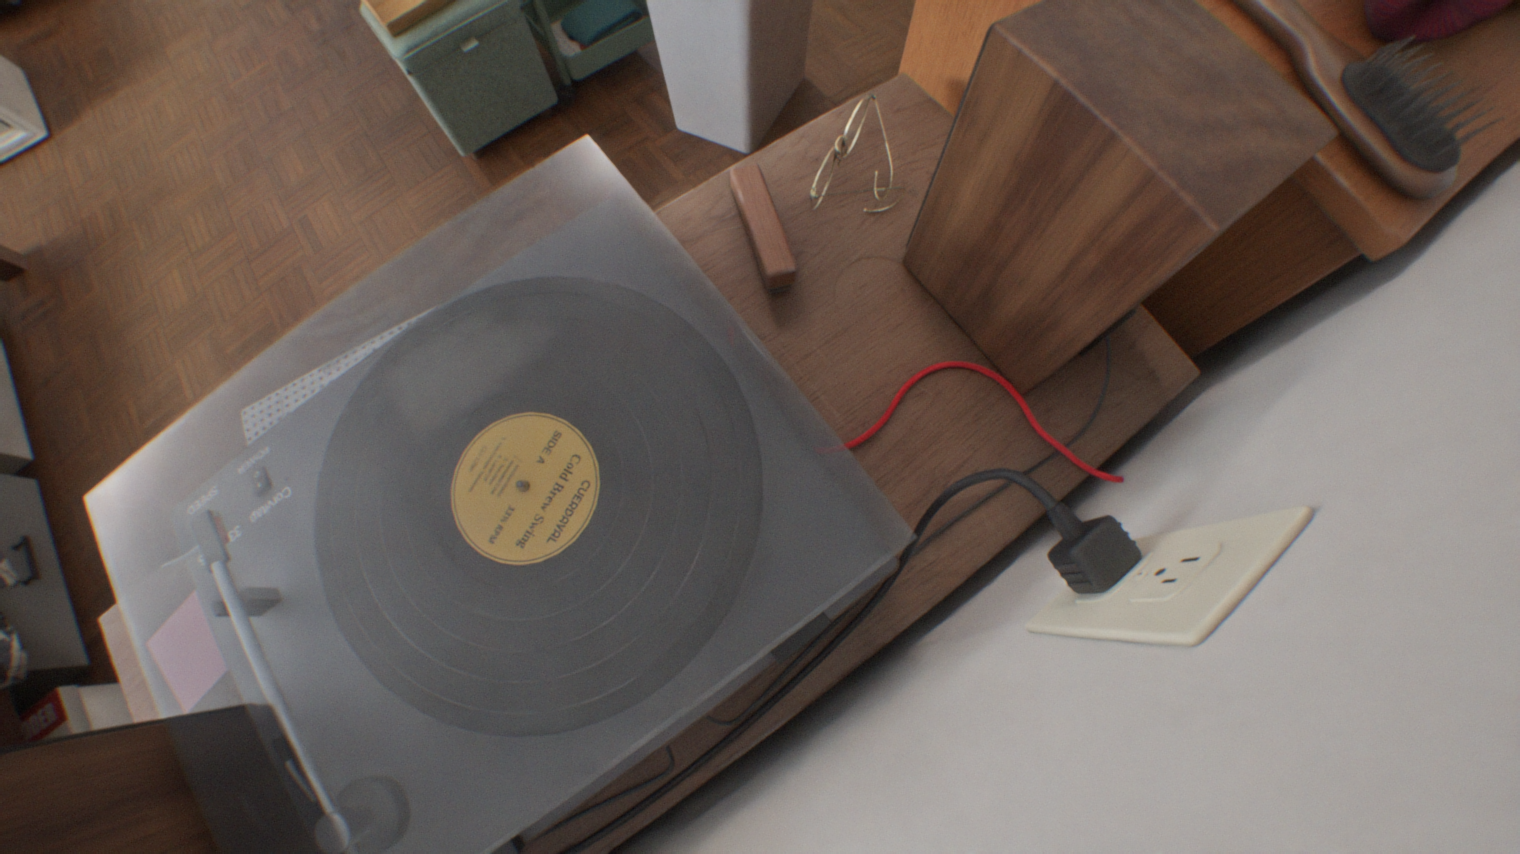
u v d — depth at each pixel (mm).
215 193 1322
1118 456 457
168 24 1500
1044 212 283
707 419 337
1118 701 154
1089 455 401
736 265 439
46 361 1222
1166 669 149
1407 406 159
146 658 376
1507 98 288
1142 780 118
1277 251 345
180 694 370
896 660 383
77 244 1305
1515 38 299
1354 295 314
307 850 309
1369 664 93
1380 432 160
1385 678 88
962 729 213
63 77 1462
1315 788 81
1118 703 153
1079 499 424
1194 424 360
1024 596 310
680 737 364
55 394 1200
